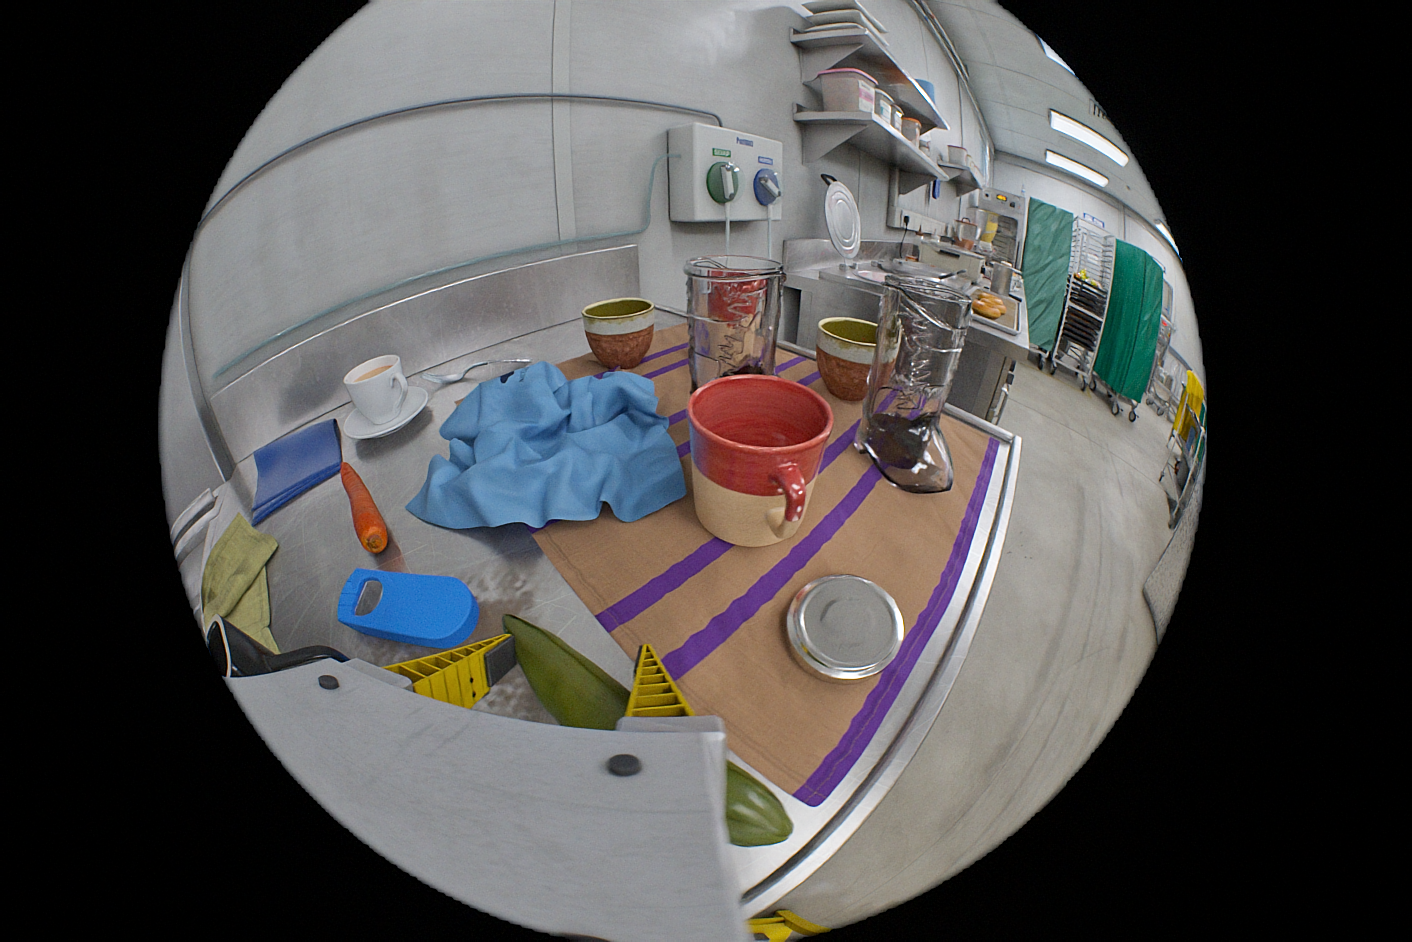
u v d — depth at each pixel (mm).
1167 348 2213
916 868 277
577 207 601
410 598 179
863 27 580
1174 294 1582
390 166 354
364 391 323
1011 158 3713
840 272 1008
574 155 548
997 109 2279
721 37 578
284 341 336
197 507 179
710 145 626
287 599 160
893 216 1435
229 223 168
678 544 243
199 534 162
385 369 373
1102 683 464
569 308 658
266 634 123
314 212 298
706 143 618
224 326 233
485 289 537
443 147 397
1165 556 515
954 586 193
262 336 301
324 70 154
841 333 419
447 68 321
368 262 399
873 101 733
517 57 382
